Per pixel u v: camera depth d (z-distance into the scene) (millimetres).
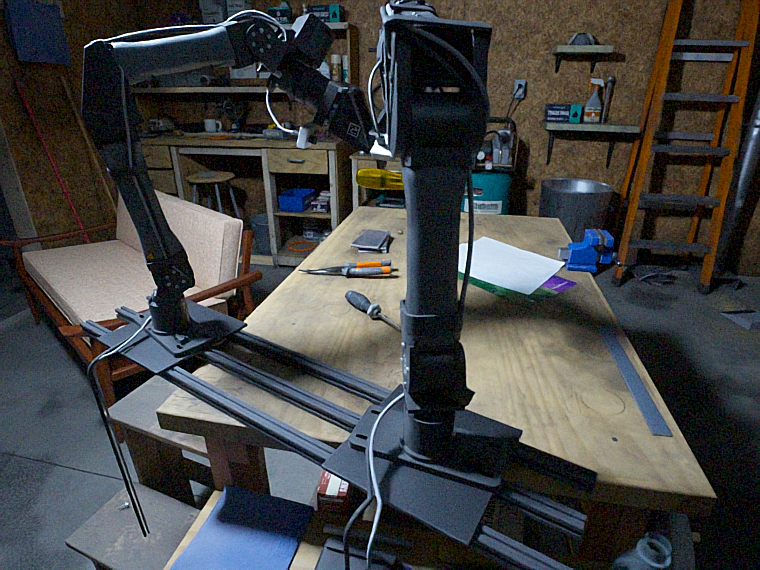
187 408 643
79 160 2873
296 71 720
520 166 3129
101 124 594
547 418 628
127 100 596
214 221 1806
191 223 1920
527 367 742
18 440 1630
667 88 2752
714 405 1837
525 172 3139
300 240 3403
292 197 2987
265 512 702
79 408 1802
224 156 3554
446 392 498
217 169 3478
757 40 2552
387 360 760
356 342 812
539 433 601
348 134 733
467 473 493
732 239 3032
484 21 2811
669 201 2723
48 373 2018
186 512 1092
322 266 1146
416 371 479
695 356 2177
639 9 2616
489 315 909
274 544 652
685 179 2942
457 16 2830
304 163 2814
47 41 2497
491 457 515
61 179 2605
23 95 2422
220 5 2921
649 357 2170
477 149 429
